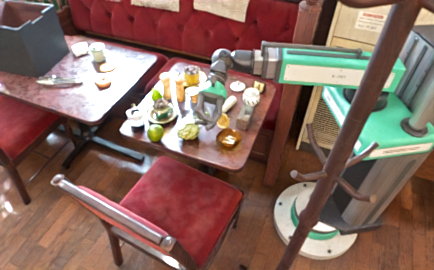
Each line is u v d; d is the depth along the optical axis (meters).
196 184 1.452
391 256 1.622
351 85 0.994
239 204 1.505
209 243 1.288
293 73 0.984
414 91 1.009
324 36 1.817
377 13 1.325
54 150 2.134
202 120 0.970
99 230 1.734
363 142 0.952
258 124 1.385
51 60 1.668
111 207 0.918
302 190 1.858
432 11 0.324
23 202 1.824
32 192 1.900
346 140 0.519
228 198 1.407
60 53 1.723
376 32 1.384
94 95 1.526
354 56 0.964
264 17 1.769
